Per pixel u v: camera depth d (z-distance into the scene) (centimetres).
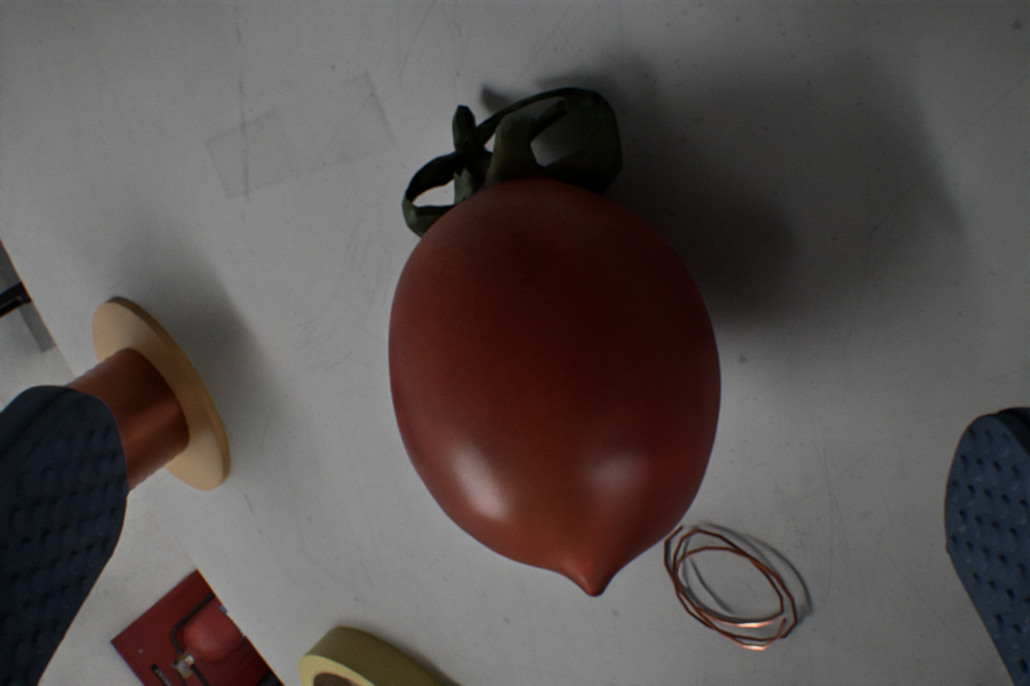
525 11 15.7
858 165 13.4
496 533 12.6
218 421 31.5
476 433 12.2
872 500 16.4
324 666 33.3
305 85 20.1
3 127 32.4
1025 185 11.7
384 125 19.3
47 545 8.8
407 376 13.2
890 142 12.9
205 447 32.8
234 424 31.0
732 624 20.4
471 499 12.5
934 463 15.1
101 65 25.2
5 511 8.0
